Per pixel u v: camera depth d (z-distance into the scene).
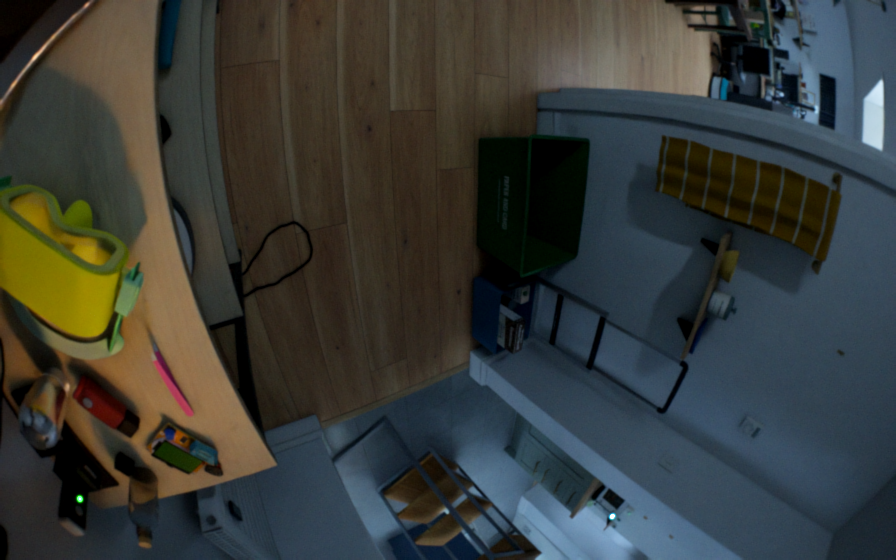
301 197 1.049
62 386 0.141
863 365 0.440
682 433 1.197
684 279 1.107
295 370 1.272
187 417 0.253
